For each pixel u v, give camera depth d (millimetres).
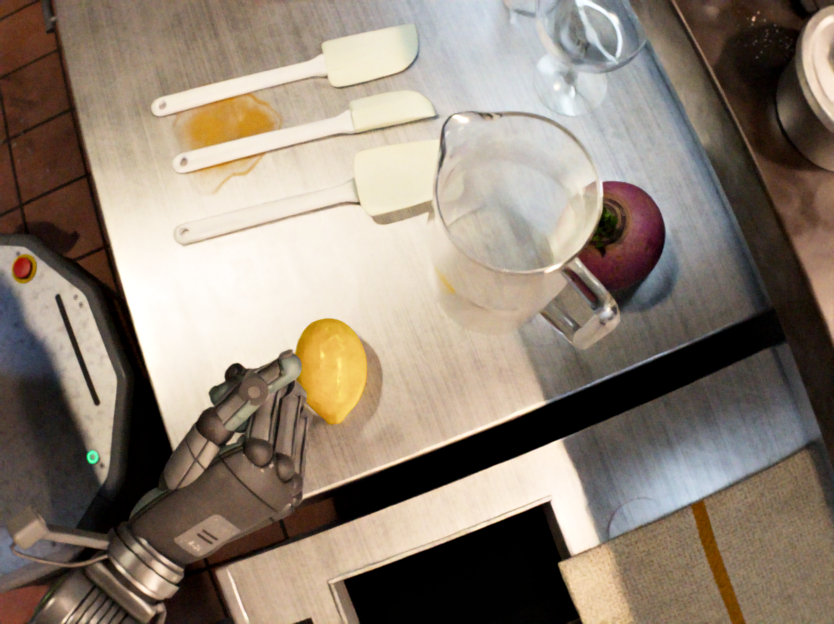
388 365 748
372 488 1495
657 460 728
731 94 476
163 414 745
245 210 767
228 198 779
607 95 790
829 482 702
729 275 756
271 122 791
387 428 738
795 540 701
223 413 585
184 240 765
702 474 724
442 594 1358
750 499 708
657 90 790
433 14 809
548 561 1286
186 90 801
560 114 787
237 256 769
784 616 688
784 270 476
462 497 726
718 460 726
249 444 584
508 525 1472
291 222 774
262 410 599
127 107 800
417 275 762
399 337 753
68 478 1250
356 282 762
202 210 778
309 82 799
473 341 750
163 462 1510
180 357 754
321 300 760
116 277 1575
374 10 811
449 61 799
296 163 784
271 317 758
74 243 1589
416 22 808
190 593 1466
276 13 814
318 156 785
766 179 466
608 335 749
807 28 418
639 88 791
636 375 1283
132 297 765
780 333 769
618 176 775
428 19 808
